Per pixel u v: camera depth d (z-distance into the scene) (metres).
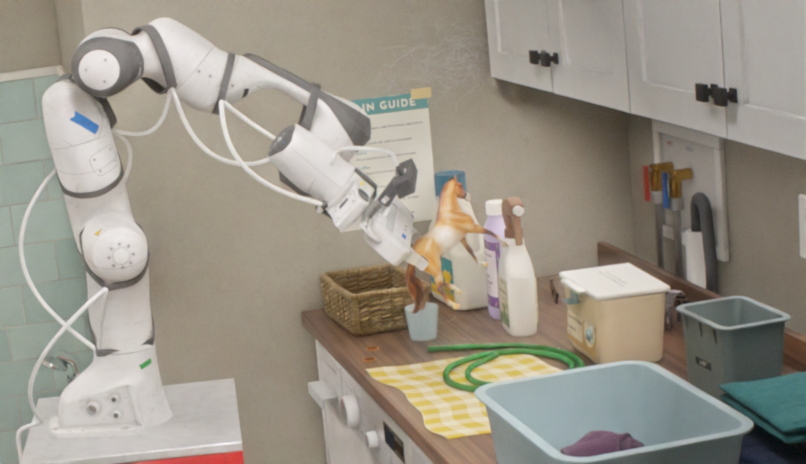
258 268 3.403
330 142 2.723
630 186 3.459
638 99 2.570
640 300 2.733
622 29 2.587
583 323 2.828
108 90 2.680
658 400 2.310
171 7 3.259
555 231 3.462
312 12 3.294
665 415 2.288
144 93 3.292
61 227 4.138
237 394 3.461
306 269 3.416
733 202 2.973
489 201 3.156
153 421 2.878
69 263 4.162
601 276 2.851
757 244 2.898
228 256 3.390
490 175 3.416
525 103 3.389
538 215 3.449
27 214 2.913
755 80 2.170
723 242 3.018
